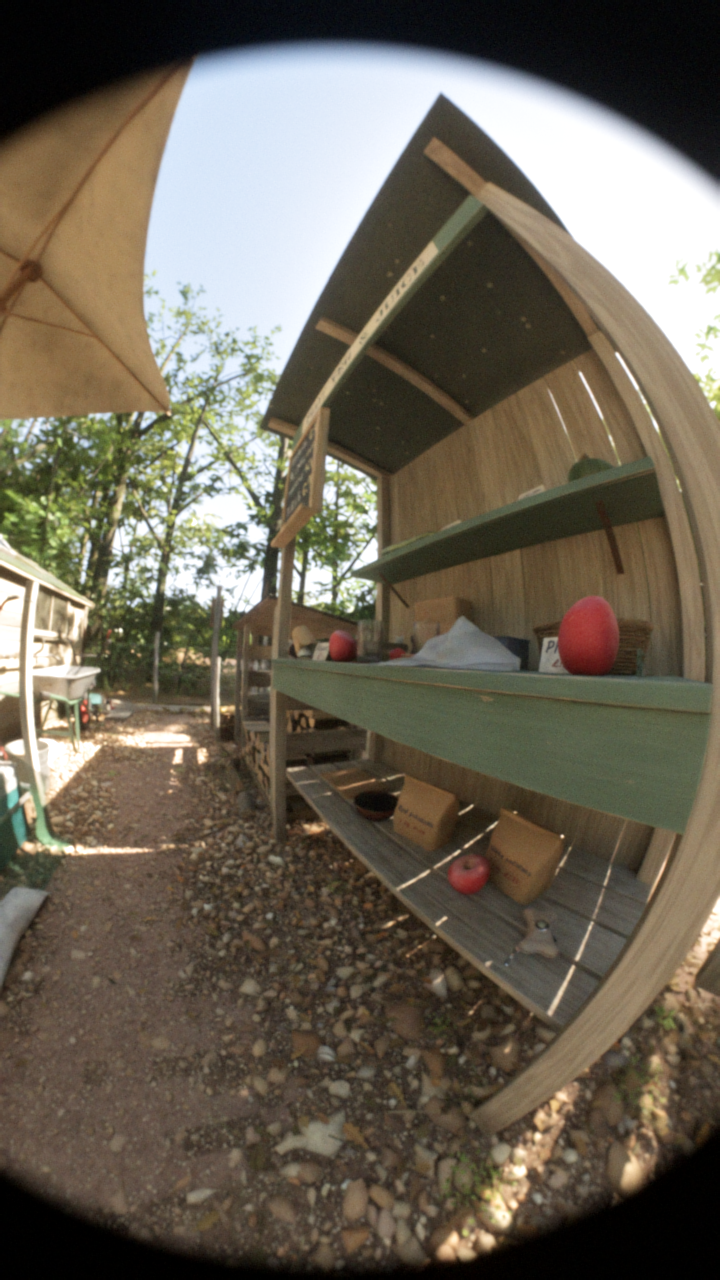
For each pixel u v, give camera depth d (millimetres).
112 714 2933
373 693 520
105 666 4189
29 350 377
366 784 1070
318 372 837
